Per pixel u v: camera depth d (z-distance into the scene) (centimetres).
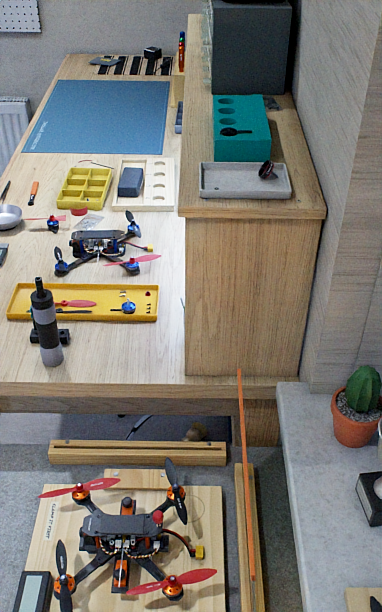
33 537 97.5
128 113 199.2
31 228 145.2
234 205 86.7
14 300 123.5
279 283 95.8
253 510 100.6
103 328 118.0
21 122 256.2
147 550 90.6
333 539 78.9
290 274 94.7
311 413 95.2
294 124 108.9
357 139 71.6
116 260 134.2
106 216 149.9
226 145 94.9
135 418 218.5
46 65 250.8
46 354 107.7
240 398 87.3
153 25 241.1
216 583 92.1
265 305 98.5
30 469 109.8
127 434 212.9
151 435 212.7
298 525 80.5
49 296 101.7
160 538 91.7
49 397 118.9
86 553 95.5
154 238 142.6
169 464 100.2
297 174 94.2
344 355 93.0
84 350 113.2
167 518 100.4
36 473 109.1
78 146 179.6
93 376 108.1
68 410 121.2
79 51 247.3
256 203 87.2
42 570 93.3
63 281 129.4
